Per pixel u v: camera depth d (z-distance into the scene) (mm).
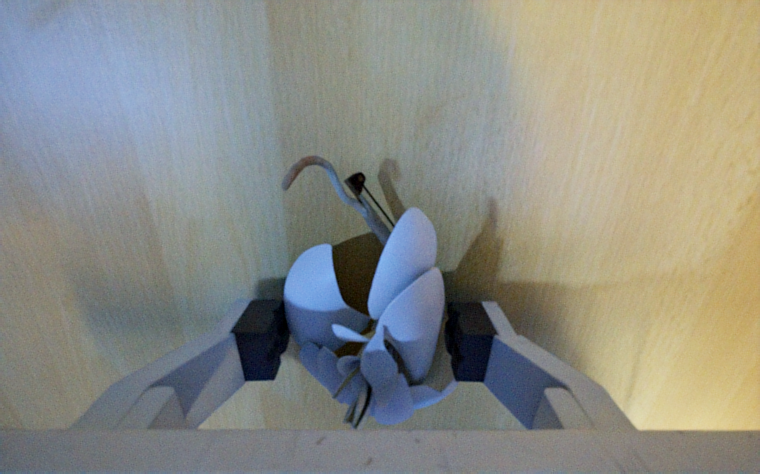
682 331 109
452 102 81
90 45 76
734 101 81
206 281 101
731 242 96
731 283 102
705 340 111
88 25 74
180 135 84
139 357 114
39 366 115
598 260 99
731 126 83
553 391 61
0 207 91
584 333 110
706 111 82
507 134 84
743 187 89
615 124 83
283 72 78
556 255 98
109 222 93
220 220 93
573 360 114
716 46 76
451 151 85
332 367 80
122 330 109
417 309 64
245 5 73
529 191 90
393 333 66
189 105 81
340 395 85
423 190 90
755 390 120
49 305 105
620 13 73
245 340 78
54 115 82
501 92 80
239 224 94
